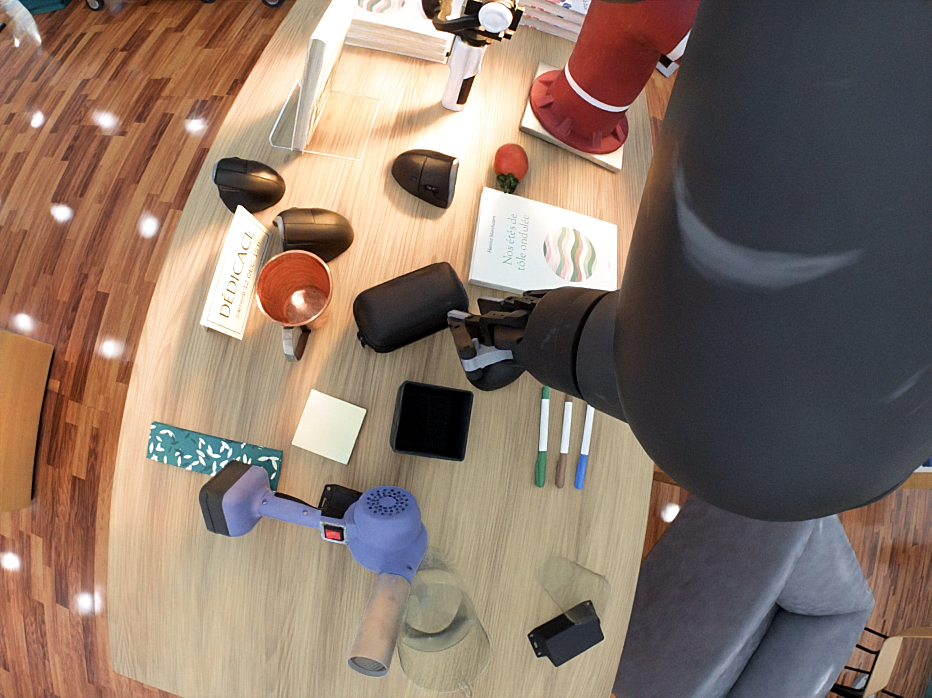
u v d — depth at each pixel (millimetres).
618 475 561
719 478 55
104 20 1316
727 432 52
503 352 285
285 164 561
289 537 453
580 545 526
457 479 514
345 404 497
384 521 363
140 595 383
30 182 1095
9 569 778
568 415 554
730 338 50
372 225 567
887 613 1548
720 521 880
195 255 504
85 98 1220
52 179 1125
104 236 1144
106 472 990
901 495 1766
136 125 1252
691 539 912
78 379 1027
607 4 404
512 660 467
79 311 1072
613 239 625
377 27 603
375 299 468
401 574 340
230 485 384
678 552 911
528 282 575
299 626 426
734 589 674
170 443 440
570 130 654
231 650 395
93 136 1200
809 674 627
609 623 505
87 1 1228
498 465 529
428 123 627
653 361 64
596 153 664
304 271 483
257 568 434
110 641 349
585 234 615
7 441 772
